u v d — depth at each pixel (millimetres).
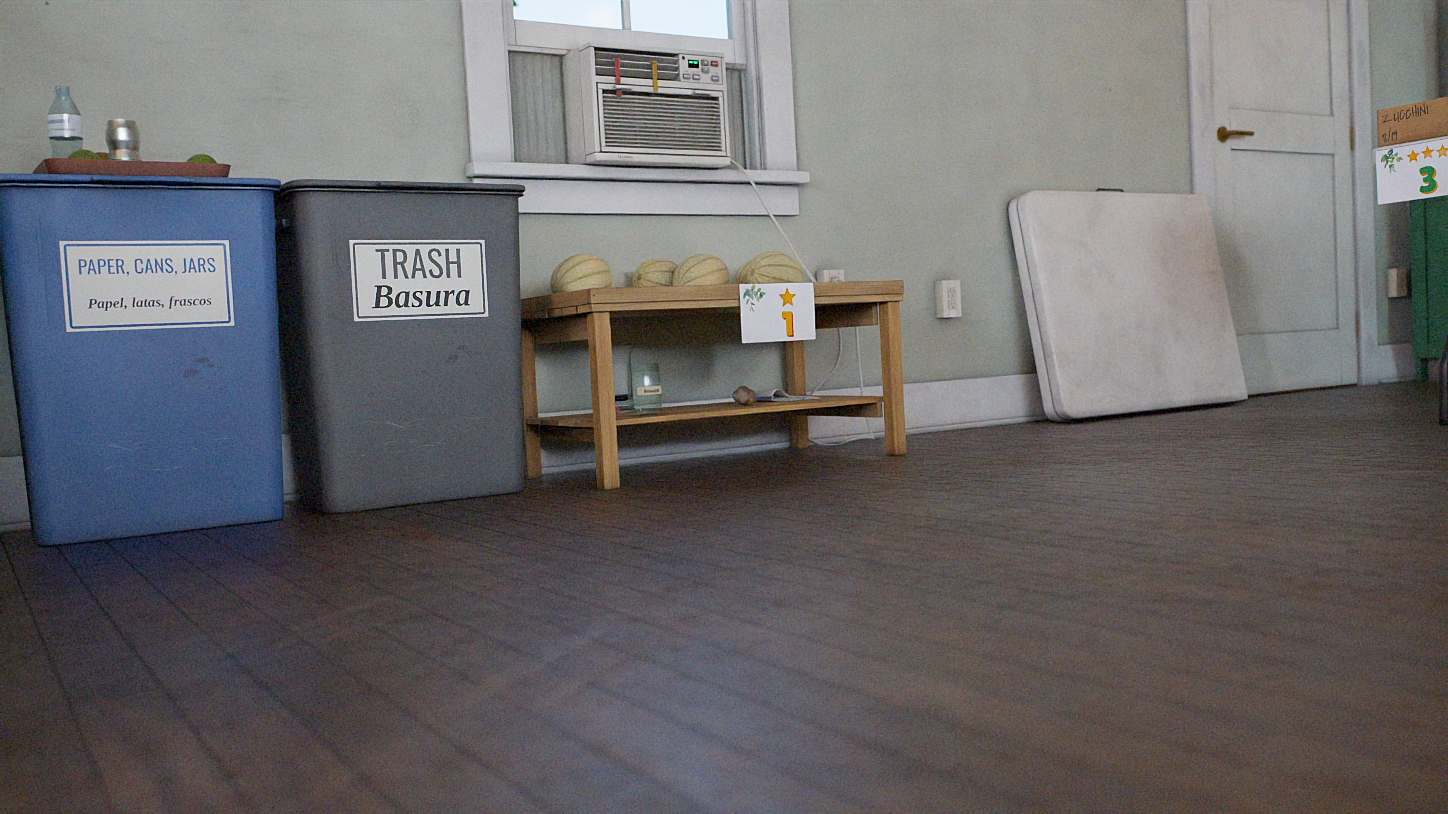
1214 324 4505
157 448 2496
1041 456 3092
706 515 2349
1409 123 3317
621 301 2876
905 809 837
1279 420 3764
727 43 3674
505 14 3315
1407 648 1164
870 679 1159
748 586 1637
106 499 2454
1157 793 840
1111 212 4328
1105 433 3646
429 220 2764
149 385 2483
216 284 2536
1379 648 1170
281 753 1034
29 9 2713
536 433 3255
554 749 1005
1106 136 4461
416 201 2746
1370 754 892
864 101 3897
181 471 2521
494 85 3245
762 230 3706
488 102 3237
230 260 2549
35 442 2391
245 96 2946
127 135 2510
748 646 1312
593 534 2183
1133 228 4372
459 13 3214
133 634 1547
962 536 1944
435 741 1043
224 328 2549
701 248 3599
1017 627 1330
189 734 1103
